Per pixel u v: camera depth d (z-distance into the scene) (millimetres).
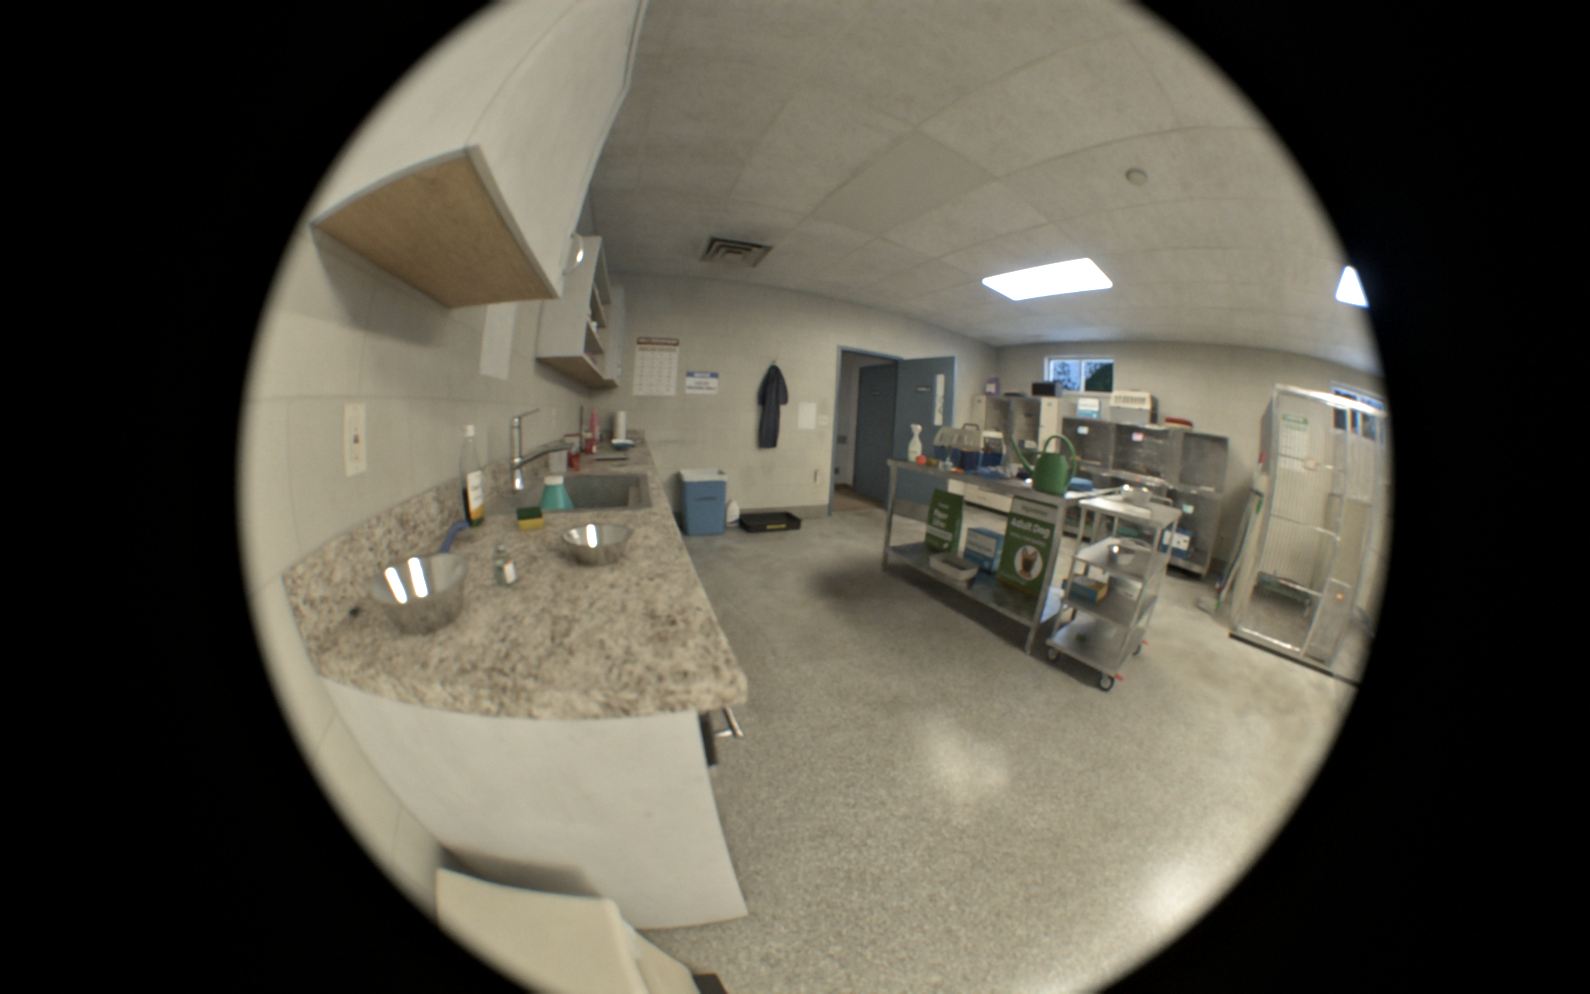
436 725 184
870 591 2629
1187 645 1433
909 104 1011
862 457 6146
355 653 138
